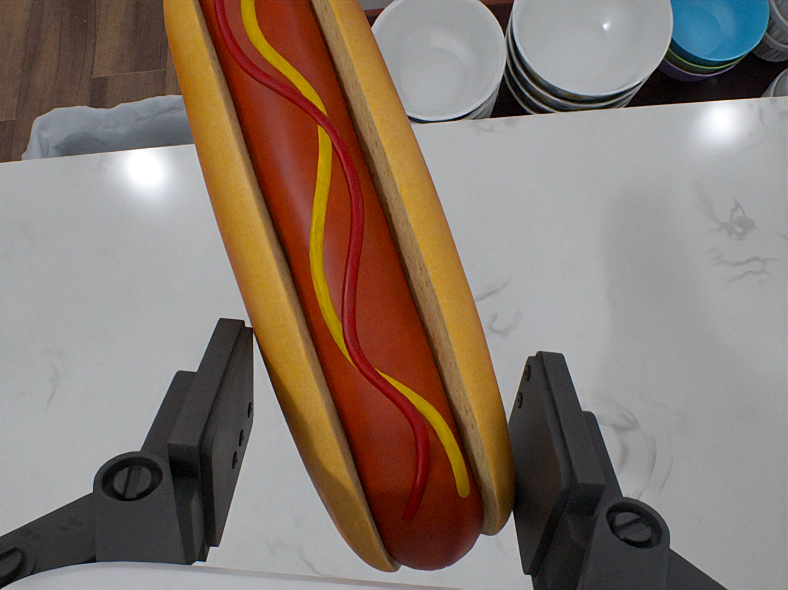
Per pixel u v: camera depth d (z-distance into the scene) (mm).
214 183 136
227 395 121
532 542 126
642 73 647
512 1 817
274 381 138
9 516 396
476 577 370
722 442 383
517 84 695
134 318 430
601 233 427
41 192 463
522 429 142
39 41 1656
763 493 373
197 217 449
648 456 384
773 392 390
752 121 444
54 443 408
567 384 133
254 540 384
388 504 132
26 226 455
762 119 444
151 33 1639
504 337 410
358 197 133
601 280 417
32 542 98
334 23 135
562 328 410
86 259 445
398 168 134
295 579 77
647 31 672
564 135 450
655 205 430
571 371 401
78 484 400
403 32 693
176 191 456
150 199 455
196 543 115
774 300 406
